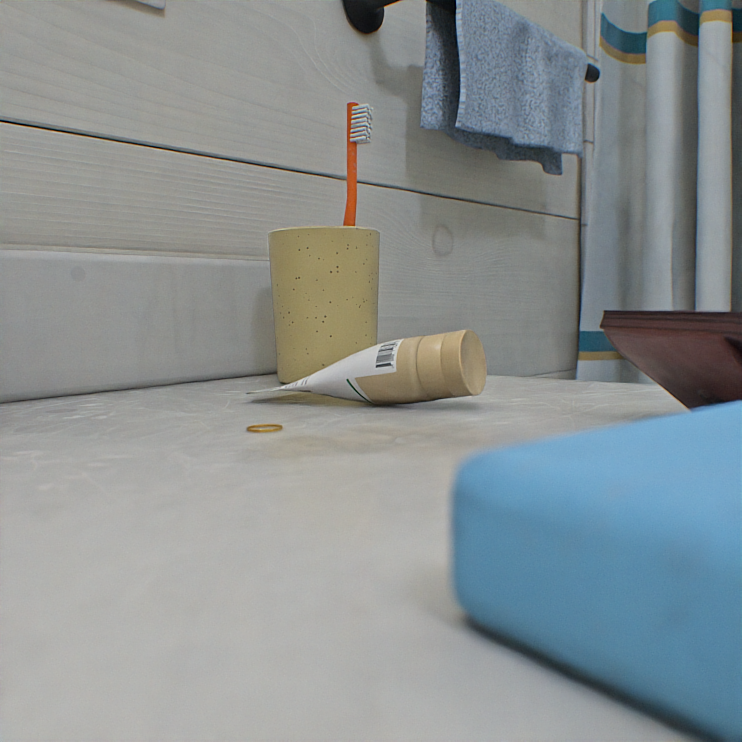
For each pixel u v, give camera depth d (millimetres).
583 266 965
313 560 143
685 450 107
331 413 339
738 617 75
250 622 116
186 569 140
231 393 425
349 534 159
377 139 652
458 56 659
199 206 513
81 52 444
